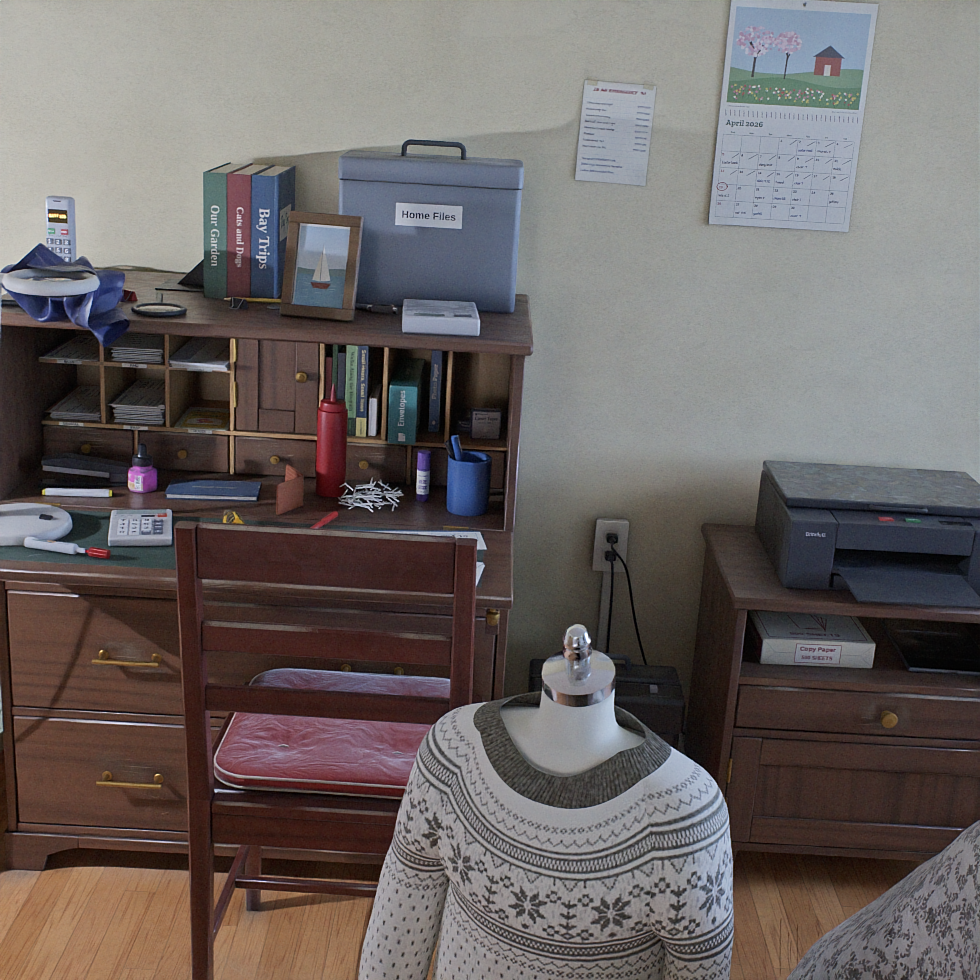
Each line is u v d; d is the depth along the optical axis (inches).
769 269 109.71
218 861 106.36
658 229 108.87
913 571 100.75
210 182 97.14
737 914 103.60
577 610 118.73
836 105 105.75
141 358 102.29
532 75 105.48
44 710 100.00
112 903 100.46
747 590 100.19
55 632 98.07
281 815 80.97
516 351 90.52
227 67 105.58
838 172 107.25
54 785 101.78
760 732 102.45
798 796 104.24
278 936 97.87
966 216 108.28
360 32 104.69
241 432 103.03
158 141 107.30
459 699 77.03
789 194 107.80
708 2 103.74
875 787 103.93
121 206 108.84
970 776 103.56
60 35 105.02
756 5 103.64
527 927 65.18
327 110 106.44
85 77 105.92
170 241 109.62
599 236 109.09
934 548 99.84
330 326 91.98
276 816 81.00
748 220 108.43
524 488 115.47
